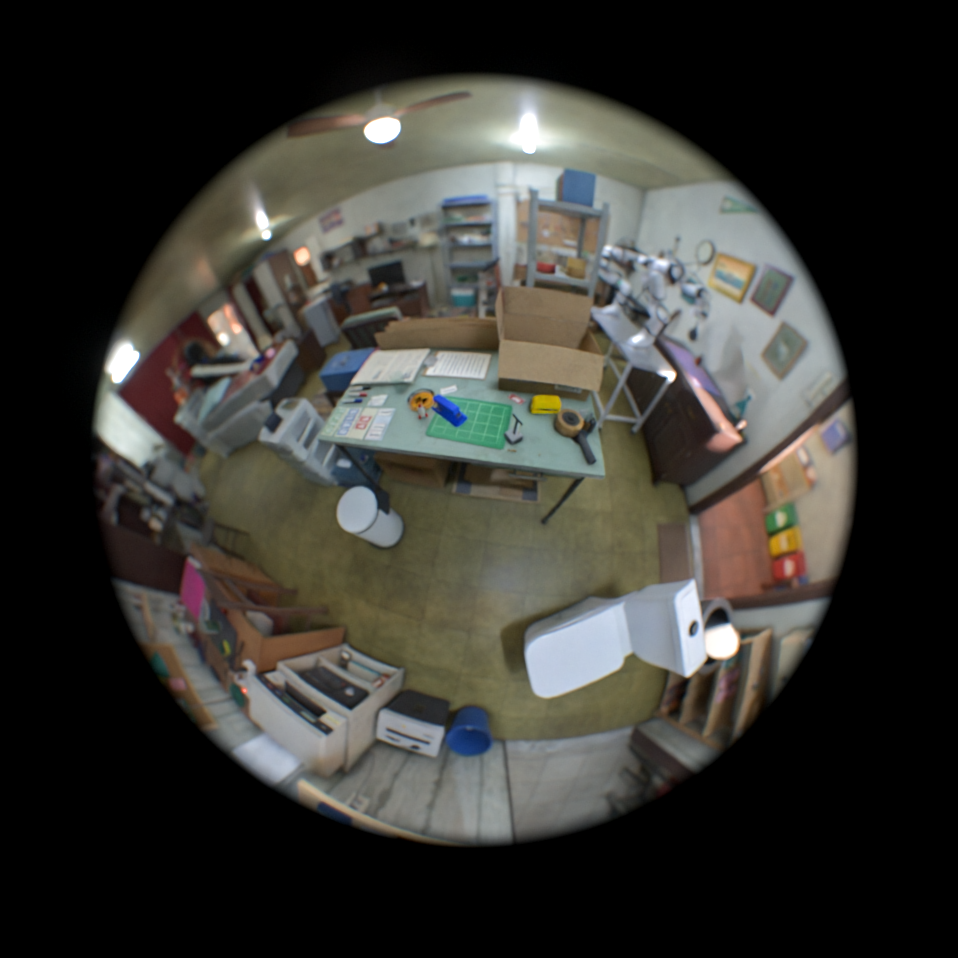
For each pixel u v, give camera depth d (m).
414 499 1.508
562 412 0.763
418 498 1.511
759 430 0.552
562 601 1.090
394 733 0.425
